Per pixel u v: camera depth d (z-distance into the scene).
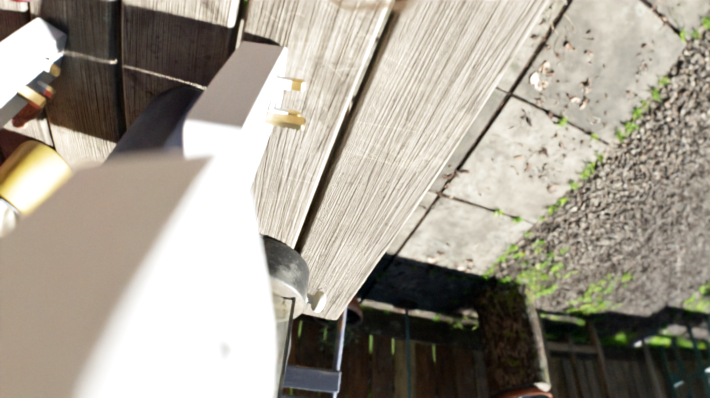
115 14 0.204
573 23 0.829
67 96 0.245
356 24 0.208
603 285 1.746
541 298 1.849
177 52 0.223
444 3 0.195
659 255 1.545
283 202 0.324
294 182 0.305
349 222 0.338
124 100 0.251
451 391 1.764
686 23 0.748
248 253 0.056
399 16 0.204
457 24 0.204
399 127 0.261
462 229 1.454
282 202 0.324
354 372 1.683
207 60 0.227
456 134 0.262
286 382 0.823
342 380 1.637
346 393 1.602
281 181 0.305
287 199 0.321
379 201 0.317
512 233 1.460
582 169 1.191
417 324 1.980
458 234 1.478
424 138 0.267
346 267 0.391
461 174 1.244
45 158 0.273
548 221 1.407
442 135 0.264
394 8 0.199
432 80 0.233
